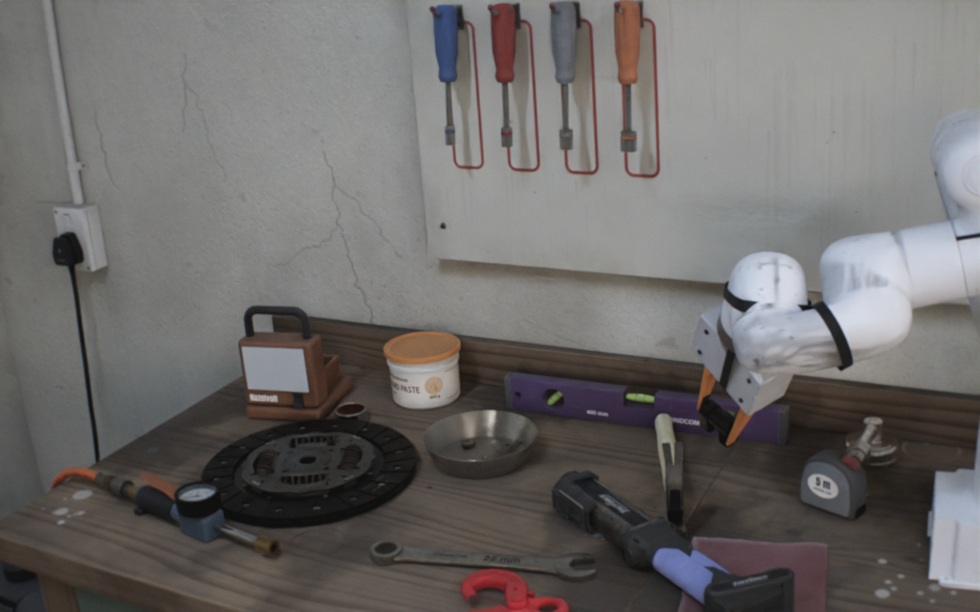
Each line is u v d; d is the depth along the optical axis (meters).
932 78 1.292
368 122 1.707
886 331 1.061
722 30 1.388
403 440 1.540
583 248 1.573
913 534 1.248
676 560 1.167
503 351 1.703
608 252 1.558
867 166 1.361
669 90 1.444
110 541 1.354
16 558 1.375
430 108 1.611
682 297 1.567
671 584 1.198
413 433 1.594
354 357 1.838
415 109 1.623
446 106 1.545
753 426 1.488
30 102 2.028
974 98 1.277
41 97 2.011
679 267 1.517
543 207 1.581
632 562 1.213
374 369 1.825
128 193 1.984
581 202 1.552
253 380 1.645
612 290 1.613
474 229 1.643
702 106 1.431
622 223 1.534
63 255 2.003
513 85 1.541
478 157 1.602
